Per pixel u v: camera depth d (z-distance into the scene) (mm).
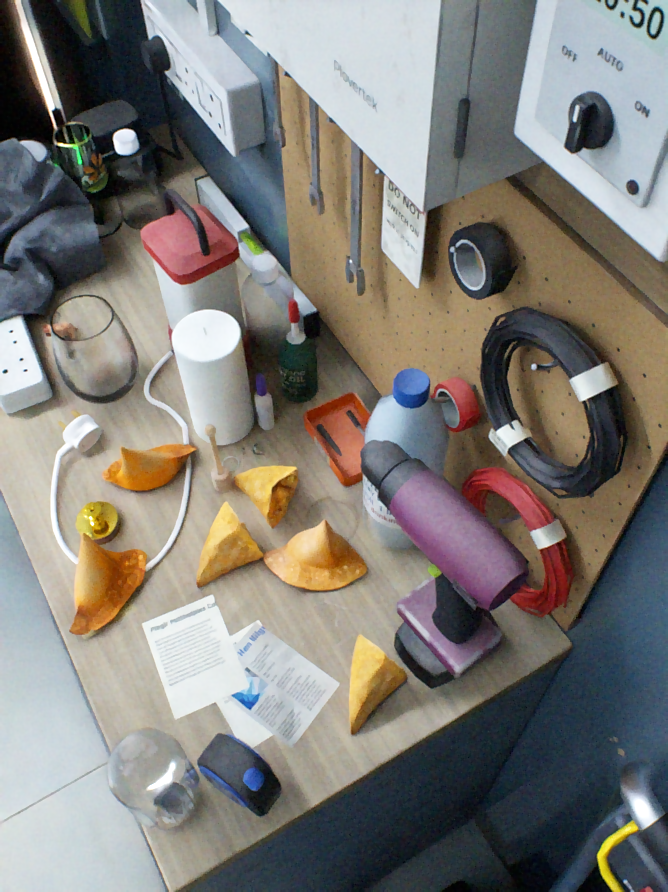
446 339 776
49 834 1552
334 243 914
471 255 644
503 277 607
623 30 352
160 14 1017
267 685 833
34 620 1787
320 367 1059
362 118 527
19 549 1882
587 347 564
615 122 379
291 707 821
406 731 807
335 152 813
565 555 720
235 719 816
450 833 1540
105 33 1456
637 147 373
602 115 376
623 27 351
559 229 560
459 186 512
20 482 973
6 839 1549
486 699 824
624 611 735
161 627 869
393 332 877
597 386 556
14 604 1809
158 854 752
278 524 936
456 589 675
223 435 980
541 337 585
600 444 575
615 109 375
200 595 890
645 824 612
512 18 437
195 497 957
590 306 566
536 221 578
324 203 891
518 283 630
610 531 667
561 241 563
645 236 399
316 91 568
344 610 877
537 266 600
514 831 1351
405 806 1053
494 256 602
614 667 798
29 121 2049
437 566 686
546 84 408
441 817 1310
